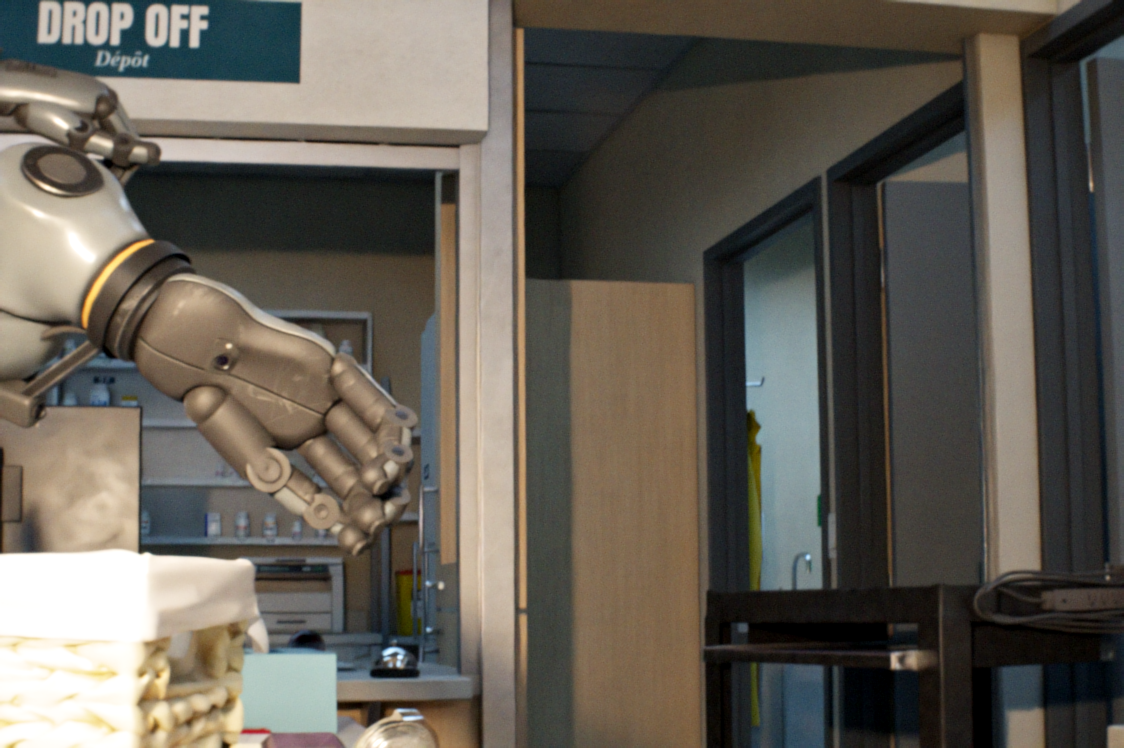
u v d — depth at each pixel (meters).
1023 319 3.573
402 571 7.566
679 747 5.837
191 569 0.782
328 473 0.944
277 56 3.201
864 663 2.638
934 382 4.654
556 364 5.906
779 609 2.935
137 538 3.333
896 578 4.586
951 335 4.673
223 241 7.879
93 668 0.739
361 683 3.038
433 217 8.075
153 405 7.735
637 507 5.903
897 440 4.626
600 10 3.497
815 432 8.309
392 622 7.831
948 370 4.661
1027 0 3.493
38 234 0.916
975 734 3.355
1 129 3.191
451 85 3.258
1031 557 3.517
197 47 3.174
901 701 4.548
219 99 3.172
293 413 0.941
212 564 0.811
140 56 3.152
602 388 5.926
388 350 7.966
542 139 7.356
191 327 0.912
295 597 7.212
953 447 4.638
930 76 4.127
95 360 7.487
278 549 7.771
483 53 3.276
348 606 7.802
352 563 7.827
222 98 3.173
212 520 7.533
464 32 3.274
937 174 4.825
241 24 3.195
